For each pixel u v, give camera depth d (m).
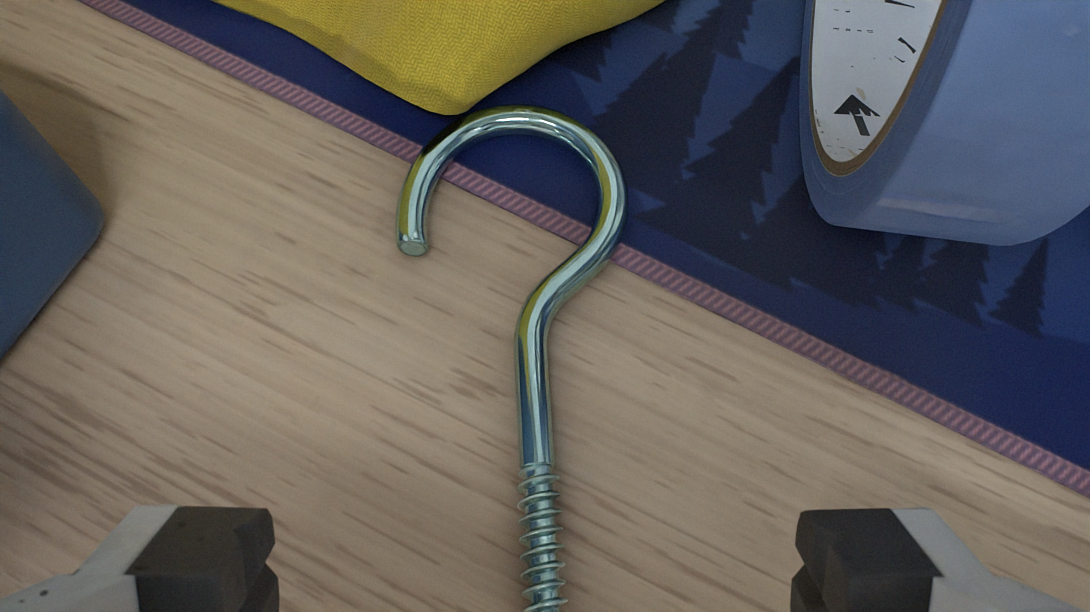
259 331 0.149
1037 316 0.149
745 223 0.156
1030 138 0.096
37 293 0.144
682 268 0.153
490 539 0.135
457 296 0.151
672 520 0.136
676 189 0.159
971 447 0.141
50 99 0.168
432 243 0.156
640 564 0.133
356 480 0.138
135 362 0.146
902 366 0.145
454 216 0.158
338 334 0.149
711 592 0.132
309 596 0.131
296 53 0.172
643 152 0.162
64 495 0.137
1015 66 0.090
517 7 0.147
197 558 0.089
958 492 0.138
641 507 0.137
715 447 0.141
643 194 0.159
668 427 0.142
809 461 0.140
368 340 0.148
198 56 0.171
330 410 0.143
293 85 0.168
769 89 0.168
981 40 0.089
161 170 0.162
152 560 0.089
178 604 0.087
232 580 0.090
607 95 0.167
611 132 0.164
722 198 0.158
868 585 0.087
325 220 0.157
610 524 0.136
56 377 0.145
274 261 0.154
